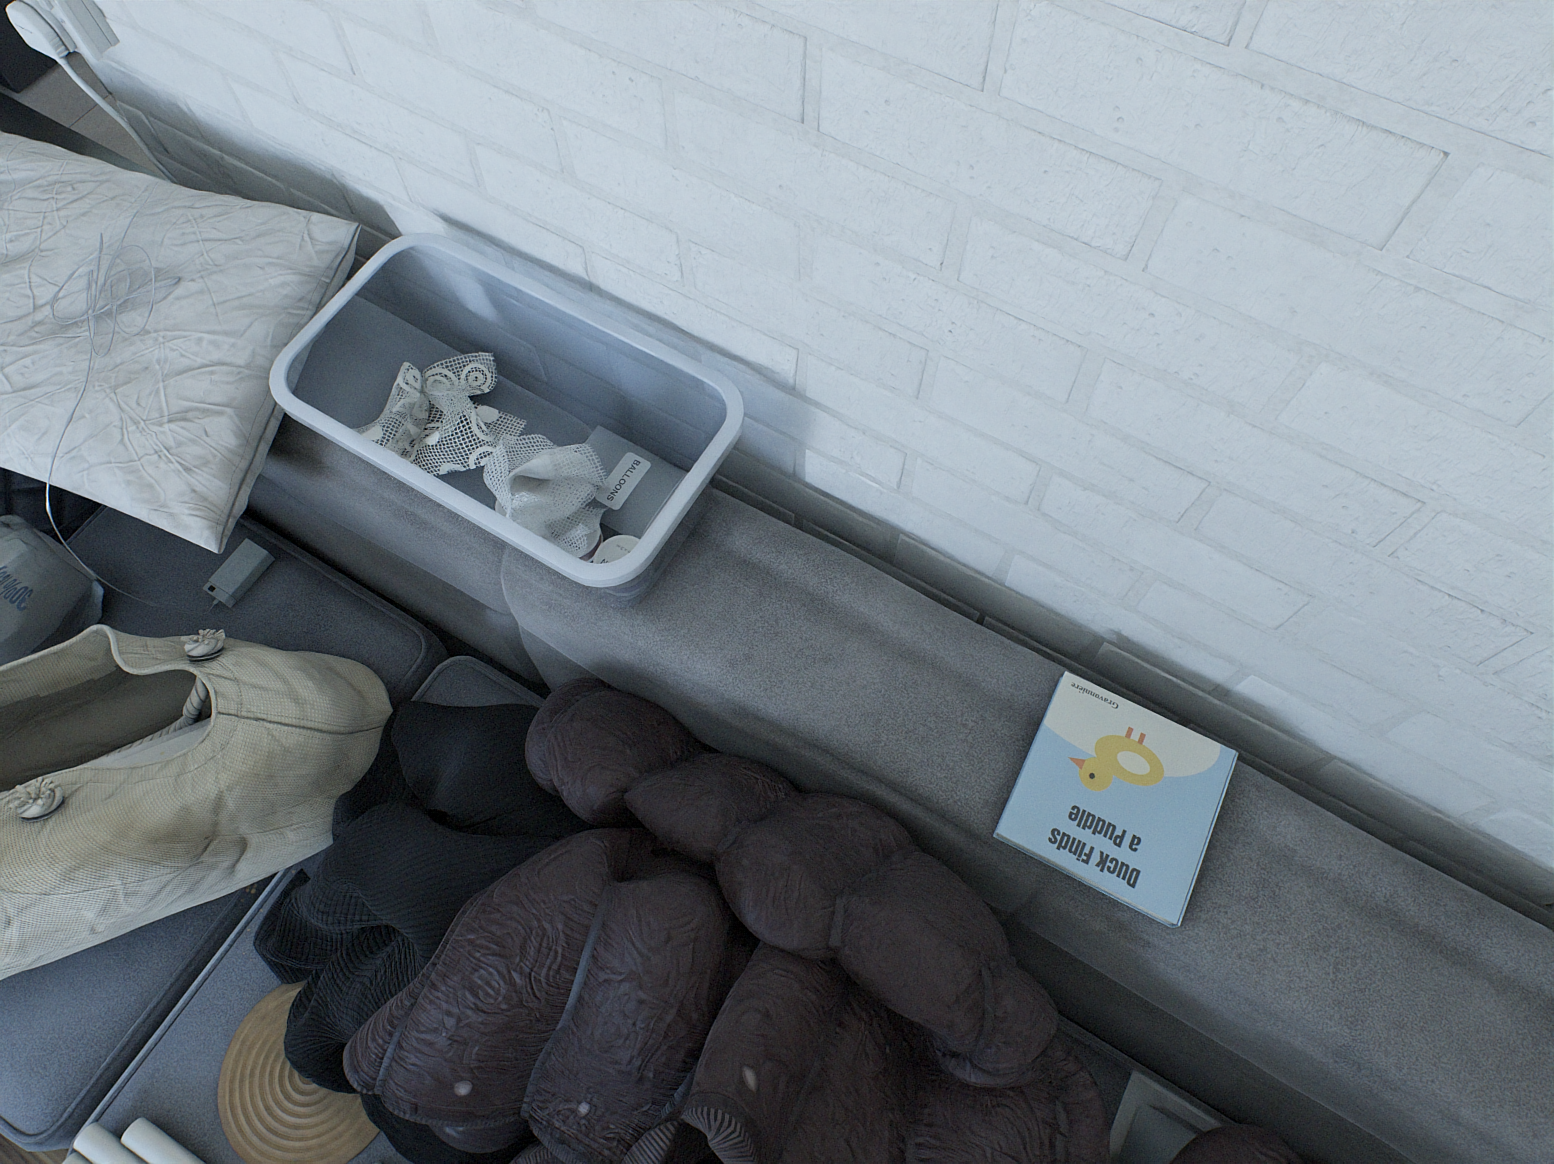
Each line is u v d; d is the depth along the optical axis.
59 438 1.000
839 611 0.993
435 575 1.153
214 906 1.103
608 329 0.952
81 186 1.074
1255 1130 0.857
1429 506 0.648
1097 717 0.917
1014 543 0.949
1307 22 0.459
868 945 0.801
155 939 1.079
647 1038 0.794
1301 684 0.880
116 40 1.106
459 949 0.834
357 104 0.950
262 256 1.031
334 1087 0.970
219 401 1.003
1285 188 0.527
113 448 0.991
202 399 1.001
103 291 1.009
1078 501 0.842
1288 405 0.643
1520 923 0.863
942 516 0.984
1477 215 0.487
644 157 0.788
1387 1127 0.872
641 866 0.896
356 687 1.127
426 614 1.324
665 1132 0.732
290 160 1.120
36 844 0.885
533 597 1.038
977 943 0.818
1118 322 0.663
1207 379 0.661
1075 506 0.850
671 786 0.897
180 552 1.278
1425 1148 0.859
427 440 1.033
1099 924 0.896
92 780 0.953
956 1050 0.822
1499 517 0.623
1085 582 0.937
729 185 0.764
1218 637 0.890
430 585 1.184
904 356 0.812
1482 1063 0.816
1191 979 0.876
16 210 1.070
